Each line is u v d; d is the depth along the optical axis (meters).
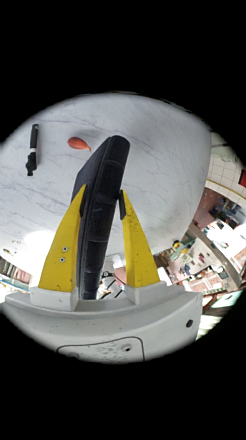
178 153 0.265
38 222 0.342
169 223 0.613
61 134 0.150
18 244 0.378
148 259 0.054
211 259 1.176
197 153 0.258
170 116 0.128
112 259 0.731
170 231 0.699
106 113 0.128
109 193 0.074
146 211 0.473
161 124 0.166
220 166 0.547
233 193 0.528
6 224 0.271
